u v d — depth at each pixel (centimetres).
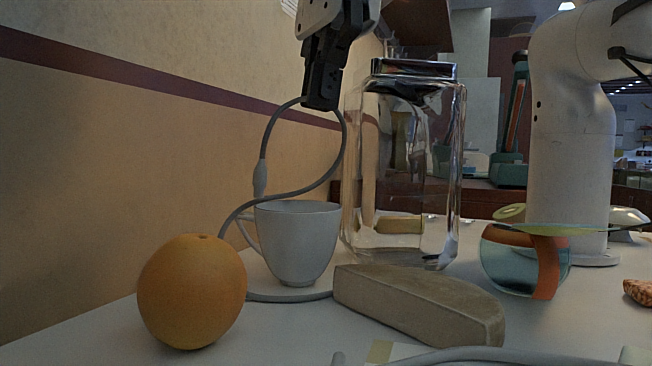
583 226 30.4
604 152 51.1
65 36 34.4
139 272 43.7
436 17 146.2
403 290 29.3
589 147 50.8
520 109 106.5
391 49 149.1
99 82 37.7
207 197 54.4
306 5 41.9
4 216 30.6
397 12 142.6
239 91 60.5
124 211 41.3
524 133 478.9
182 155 49.2
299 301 34.6
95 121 37.6
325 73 40.0
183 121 49.0
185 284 23.7
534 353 23.5
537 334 30.2
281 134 74.6
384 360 25.2
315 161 91.9
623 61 45.5
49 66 33.2
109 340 26.8
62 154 34.7
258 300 34.3
